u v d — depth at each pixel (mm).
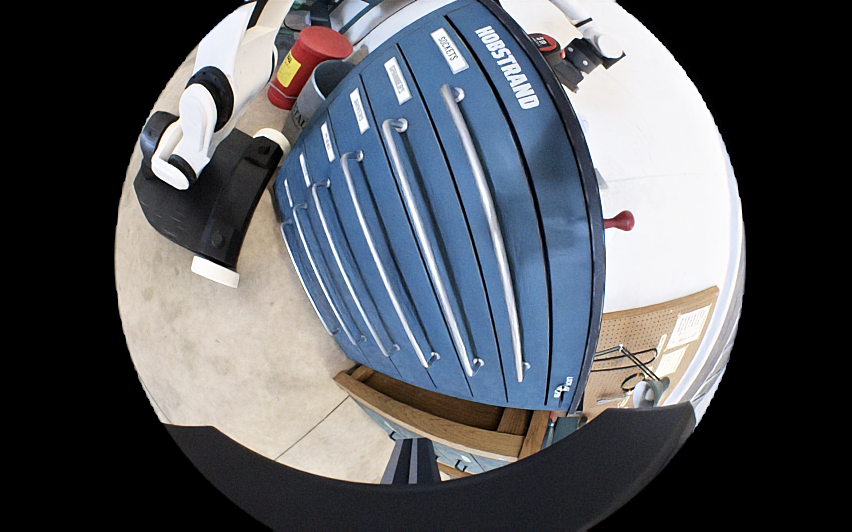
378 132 250
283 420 487
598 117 368
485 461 360
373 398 606
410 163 244
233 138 359
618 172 409
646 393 229
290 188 455
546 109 139
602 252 159
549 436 346
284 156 578
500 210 211
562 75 256
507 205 204
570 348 222
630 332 491
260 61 101
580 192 157
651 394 192
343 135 283
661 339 382
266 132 459
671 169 247
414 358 427
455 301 296
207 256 336
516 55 121
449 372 382
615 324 531
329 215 384
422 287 320
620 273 515
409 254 306
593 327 188
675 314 325
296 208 403
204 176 290
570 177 158
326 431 629
